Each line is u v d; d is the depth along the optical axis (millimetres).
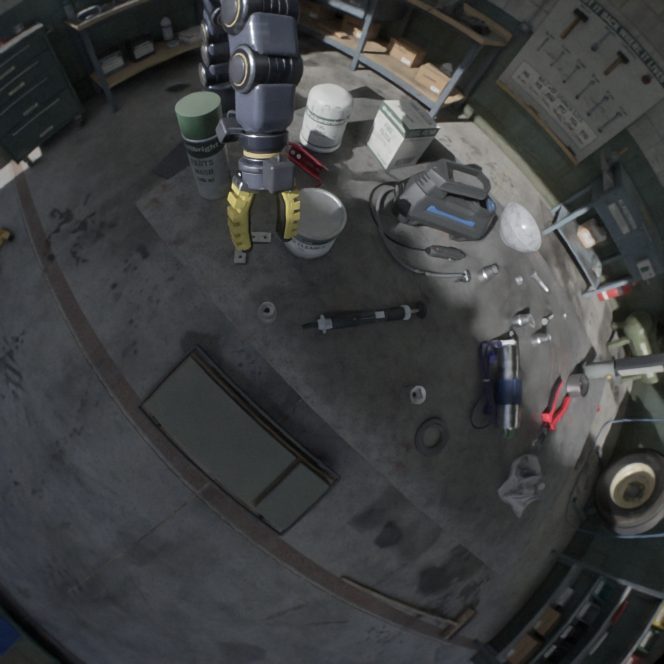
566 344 545
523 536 417
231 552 1010
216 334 1233
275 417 1197
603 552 874
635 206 922
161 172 652
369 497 1173
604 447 1500
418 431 430
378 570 1079
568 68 908
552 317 540
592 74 785
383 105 440
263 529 1066
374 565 1085
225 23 131
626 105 719
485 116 1834
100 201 1269
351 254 486
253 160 222
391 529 1145
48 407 999
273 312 397
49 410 997
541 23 779
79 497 927
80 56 1027
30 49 553
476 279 524
